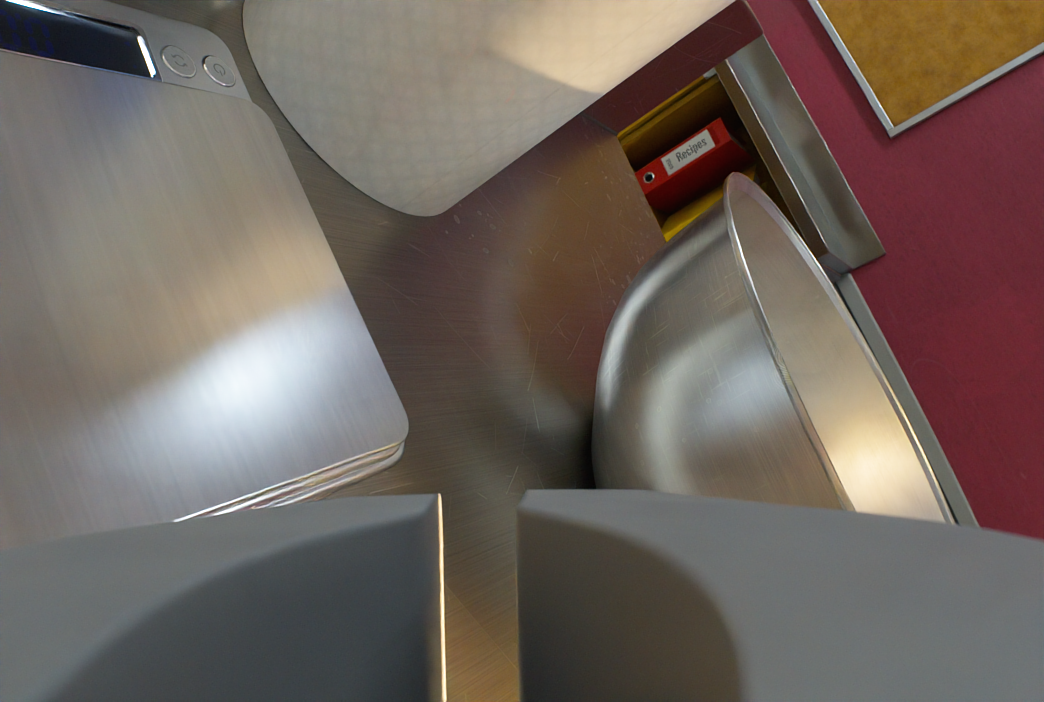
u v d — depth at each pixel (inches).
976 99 81.10
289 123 10.90
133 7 9.26
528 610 2.36
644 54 10.73
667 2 9.73
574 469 13.00
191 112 8.06
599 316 17.18
